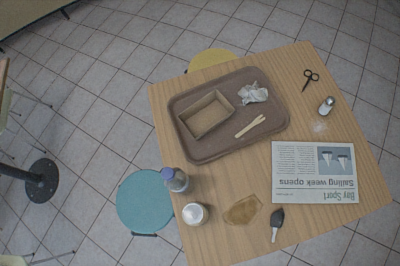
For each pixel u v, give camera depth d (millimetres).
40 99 1949
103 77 1912
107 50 2026
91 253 1400
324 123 750
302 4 1923
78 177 1611
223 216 692
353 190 651
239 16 1951
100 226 1460
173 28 2001
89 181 1588
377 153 1369
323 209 654
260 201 692
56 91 1948
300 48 871
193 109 803
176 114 835
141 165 1578
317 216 649
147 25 2067
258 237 655
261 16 1920
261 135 749
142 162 1585
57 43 2202
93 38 2123
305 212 660
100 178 1585
